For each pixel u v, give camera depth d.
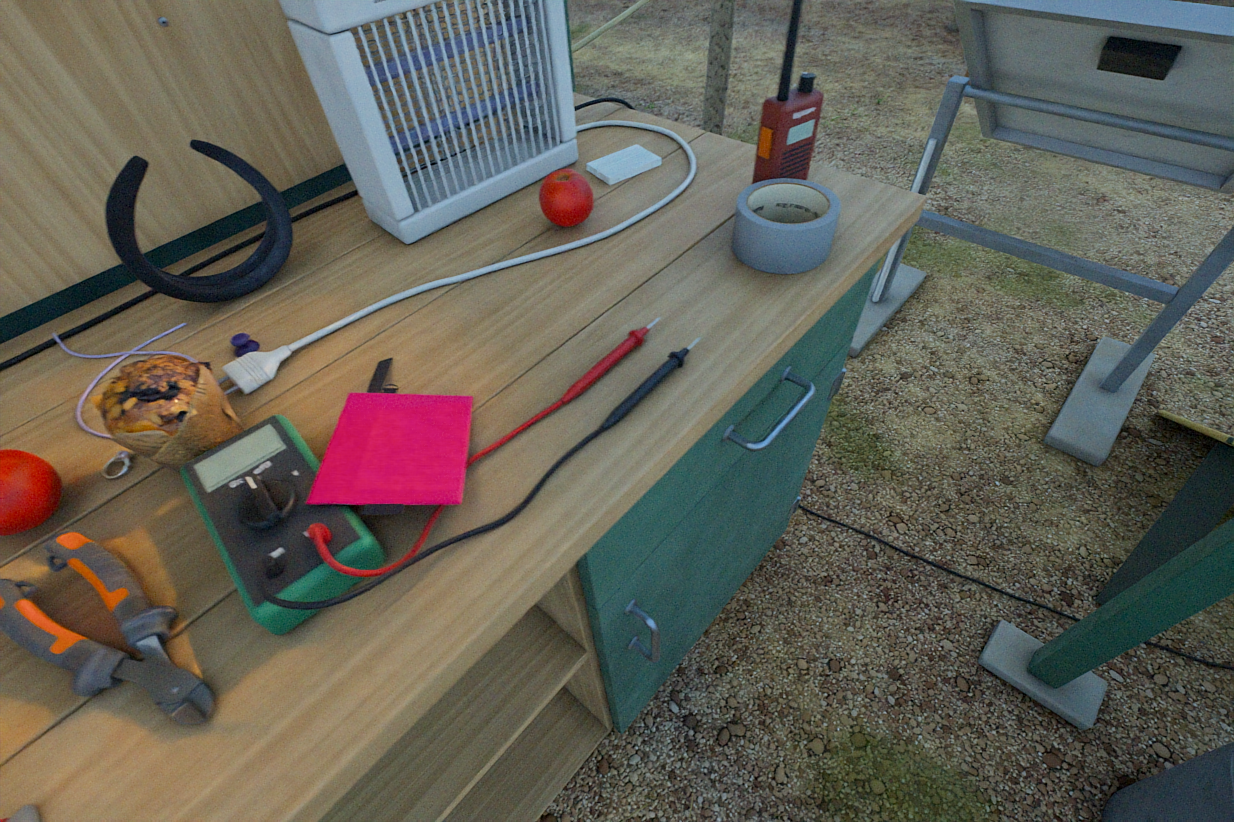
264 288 0.634
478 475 0.451
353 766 0.335
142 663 0.359
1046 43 1.079
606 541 0.510
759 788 1.018
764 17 3.688
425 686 0.353
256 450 0.432
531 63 0.703
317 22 0.506
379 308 0.594
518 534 0.415
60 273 0.612
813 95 0.585
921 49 3.170
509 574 0.395
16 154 0.546
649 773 1.044
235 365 0.525
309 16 0.510
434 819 0.597
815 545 1.311
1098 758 1.014
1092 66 1.098
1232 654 1.108
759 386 0.617
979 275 1.889
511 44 0.710
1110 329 1.690
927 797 0.994
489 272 0.626
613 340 0.542
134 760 0.335
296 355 0.558
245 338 0.556
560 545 0.407
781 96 0.575
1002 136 1.601
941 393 1.576
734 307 0.561
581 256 0.634
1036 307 1.772
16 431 0.516
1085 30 0.990
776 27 3.552
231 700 0.353
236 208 0.704
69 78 0.547
